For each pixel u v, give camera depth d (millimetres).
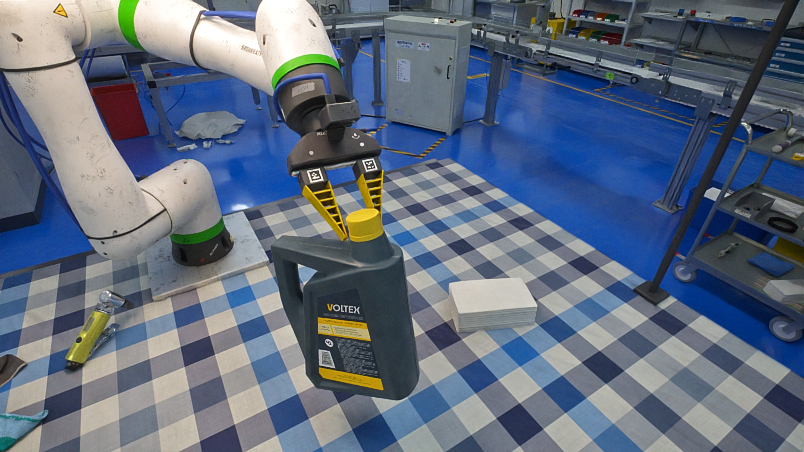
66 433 723
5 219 2643
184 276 1038
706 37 4790
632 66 3009
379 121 4395
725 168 3545
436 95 3933
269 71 591
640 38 5246
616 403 780
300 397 784
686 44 4970
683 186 2889
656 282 995
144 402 773
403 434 727
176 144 3848
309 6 603
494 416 756
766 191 2198
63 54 684
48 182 787
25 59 649
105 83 4840
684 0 4870
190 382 808
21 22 628
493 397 788
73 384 802
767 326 2072
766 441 723
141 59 6569
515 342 898
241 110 4638
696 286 2311
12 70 653
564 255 1151
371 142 596
